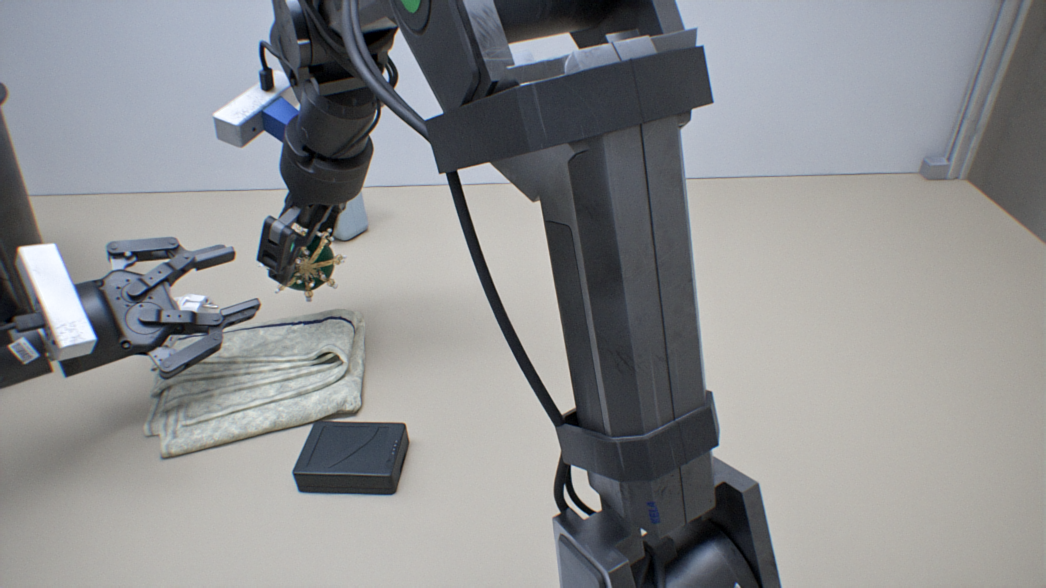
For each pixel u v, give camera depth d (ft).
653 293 0.759
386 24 1.268
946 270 2.636
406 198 3.405
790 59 3.086
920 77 3.111
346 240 3.065
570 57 0.676
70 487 1.918
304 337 2.283
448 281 2.736
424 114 3.303
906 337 2.305
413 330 2.468
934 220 2.970
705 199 3.242
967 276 2.595
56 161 3.525
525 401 2.127
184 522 1.798
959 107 3.185
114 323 1.841
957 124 3.199
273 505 1.831
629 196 0.711
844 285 2.582
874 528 1.686
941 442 1.909
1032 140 3.841
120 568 1.689
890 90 3.151
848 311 2.443
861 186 3.282
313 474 1.815
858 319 2.401
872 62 3.080
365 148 1.903
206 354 2.035
